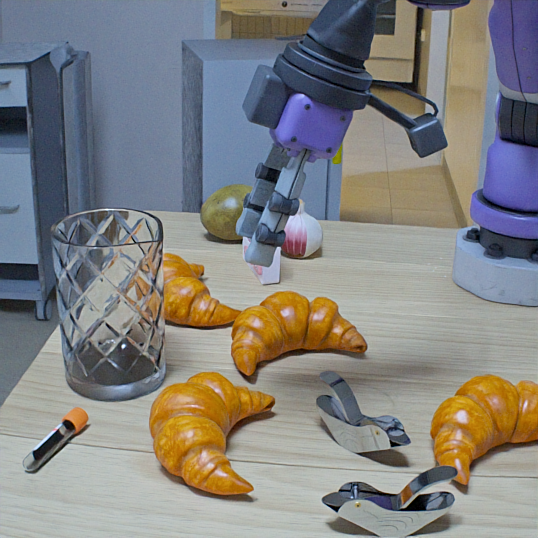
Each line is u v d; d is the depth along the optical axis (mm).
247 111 560
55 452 637
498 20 752
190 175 2817
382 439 623
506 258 912
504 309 899
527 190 880
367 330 847
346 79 535
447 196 4015
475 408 630
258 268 944
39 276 2585
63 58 2449
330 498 554
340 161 2636
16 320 2687
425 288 946
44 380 737
